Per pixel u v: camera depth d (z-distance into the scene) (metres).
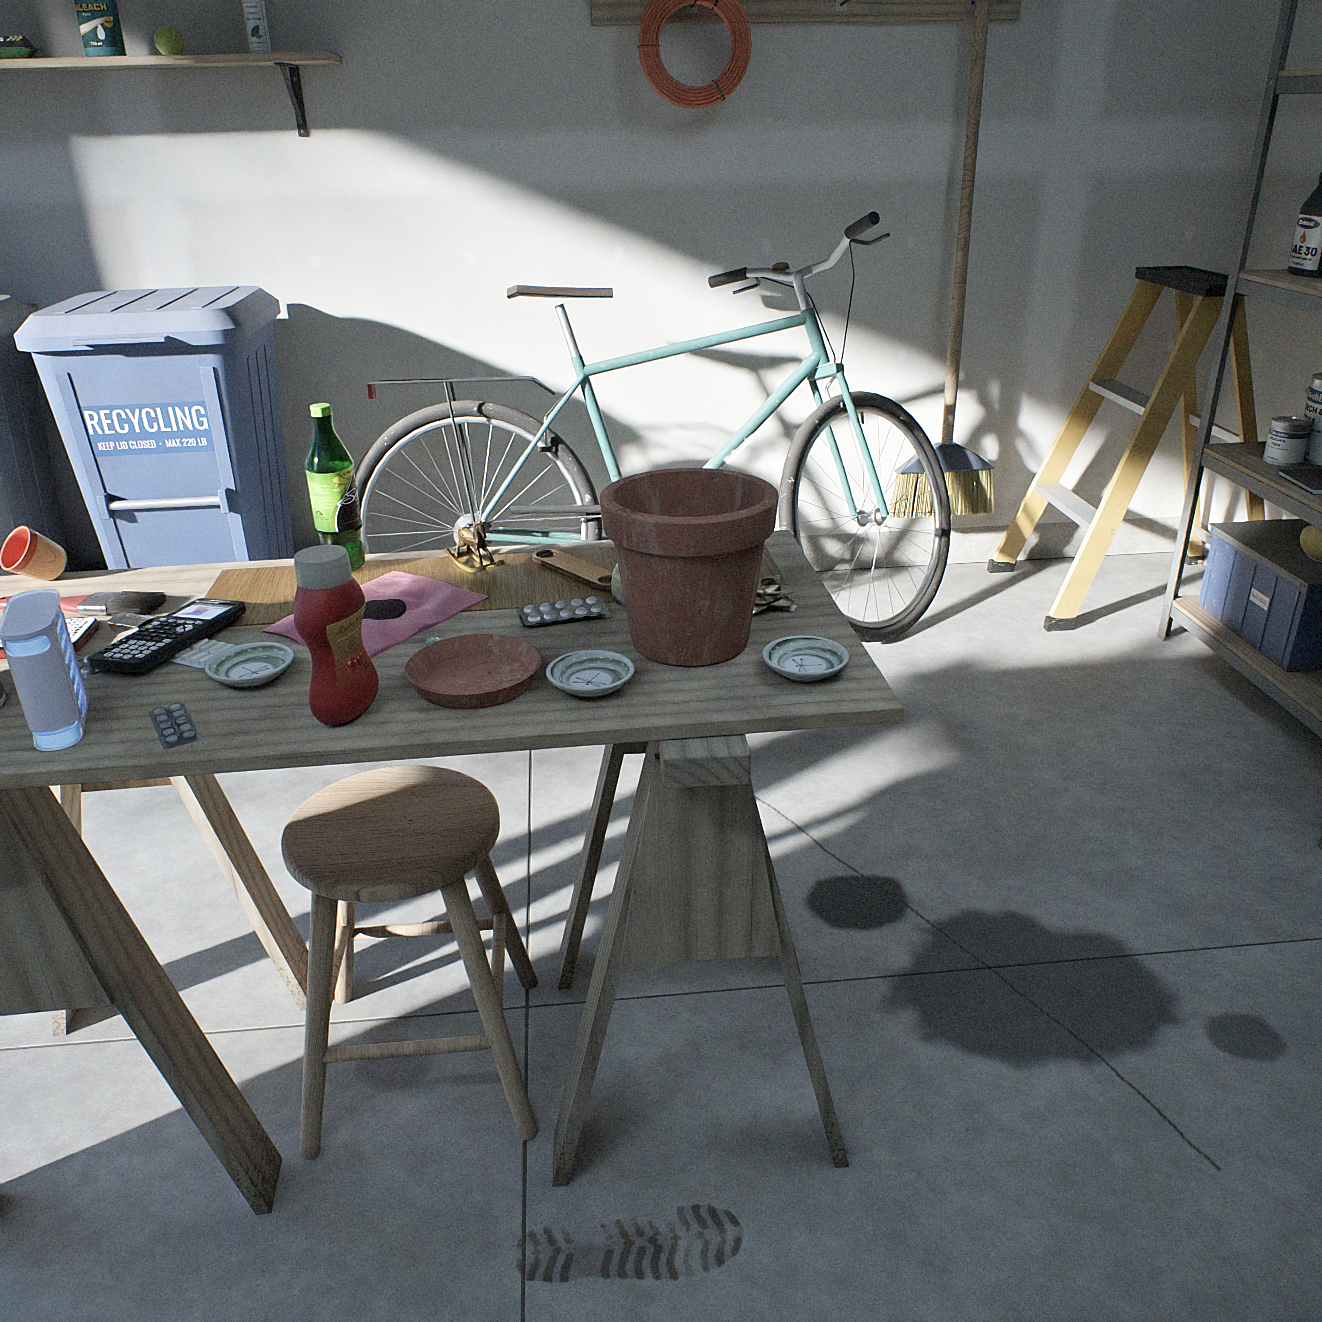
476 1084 1.661
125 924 1.321
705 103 2.754
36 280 2.888
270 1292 1.369
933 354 3.205
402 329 3.033
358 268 2.952
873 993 1.815
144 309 2.487
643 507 1.302
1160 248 3.132
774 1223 1.442
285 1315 1.342
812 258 3.053
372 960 1.910
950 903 2.016
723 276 2.928
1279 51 2.352
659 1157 1.538
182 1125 1.602
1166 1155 1.522
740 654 1.281
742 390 3.199
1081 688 2.745
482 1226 1.447
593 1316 1.335
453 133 2.830
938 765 2.438
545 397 3.153
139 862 2.175
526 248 2.971
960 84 2.893
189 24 2.668
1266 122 2.410
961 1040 1.719
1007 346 3.216
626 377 3.150
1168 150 3.015
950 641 3.001
